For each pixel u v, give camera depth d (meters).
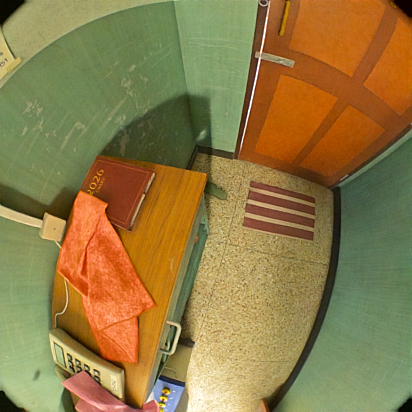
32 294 0.159
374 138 0.501
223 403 0.615
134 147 0.487
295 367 0.699
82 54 0.141
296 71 0.434
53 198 0.228
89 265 0.222
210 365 0.785
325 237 1.055
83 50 0.136
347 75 0.318
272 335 0.849
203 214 0.482
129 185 0.272
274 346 0.815
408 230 0.339
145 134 0.524
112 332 0.199
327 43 0.239
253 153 1.126
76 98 0.198
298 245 1.051
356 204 0.835
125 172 0.282
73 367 0.125
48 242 0.224
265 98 0.643
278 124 0.776
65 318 0.200
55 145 0.198
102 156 0.319
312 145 0.820
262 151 1.063
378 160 0.606
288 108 0.644
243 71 0.528
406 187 0.376
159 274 0.240
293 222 1.099
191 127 0.990
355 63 0.242
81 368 0.130
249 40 0.366
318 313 0.855
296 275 0.984
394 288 0.327
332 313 0.719
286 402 0.456
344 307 0.638
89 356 0.156
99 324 0.190
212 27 0.337
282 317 0.891
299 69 0.418
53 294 0.216
